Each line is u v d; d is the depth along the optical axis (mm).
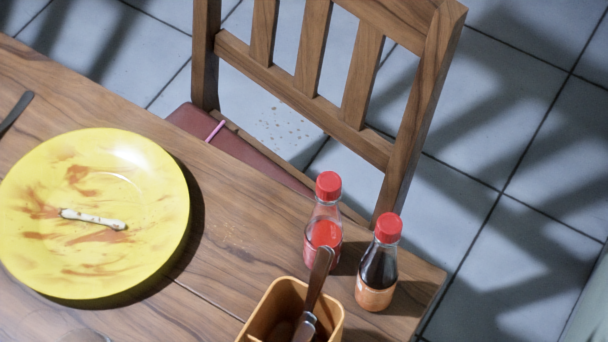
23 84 1174
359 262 1048
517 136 2069
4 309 1006
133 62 2156
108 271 1017
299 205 1087
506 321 1824
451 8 1062
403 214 1951
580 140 2068
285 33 2217
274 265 1043
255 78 1418
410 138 1223
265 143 2041
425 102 1162
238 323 1004
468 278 1873
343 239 1064
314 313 946
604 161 2039
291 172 1503
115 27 2213
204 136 1486
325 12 1226
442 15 1056
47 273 1009
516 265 1892
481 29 2240
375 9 1153
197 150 1126
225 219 1074
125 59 2160
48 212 1068
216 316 1008
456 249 1909
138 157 1094
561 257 1905
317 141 2047
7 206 1050
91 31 2204
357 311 1015
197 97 1528
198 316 1007
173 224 1043
